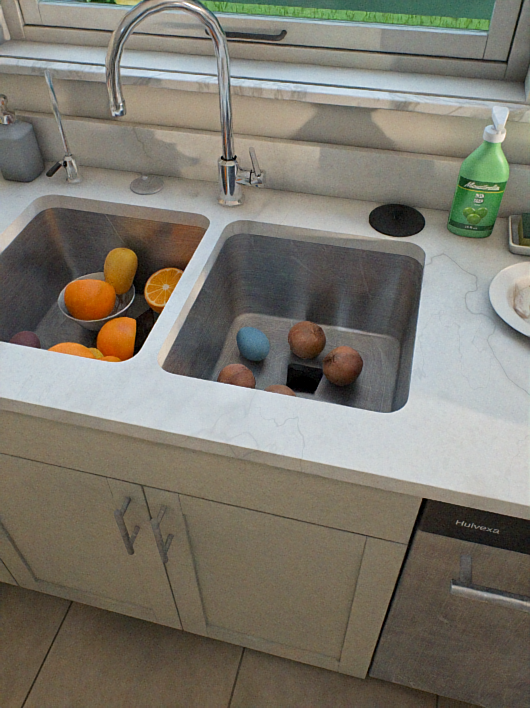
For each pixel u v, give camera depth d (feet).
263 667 4.779
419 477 2.478
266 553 3.454
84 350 3.309
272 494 2.943
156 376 2.884
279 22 3.638
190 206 3.898
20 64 3.835
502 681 3.858
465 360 2.927
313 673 4.743
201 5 3.063
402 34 3.515
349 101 3.468
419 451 2.566
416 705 4.578
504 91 3.417
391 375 3.878
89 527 3.819
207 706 4.595
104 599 4.625
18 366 2.943
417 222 3.696
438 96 3.423
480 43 3.446
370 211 3.828
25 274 4.027
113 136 4.049
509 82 3.501
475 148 3.573
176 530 3.479
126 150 4.099
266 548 3.411
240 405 2.754
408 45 3.548
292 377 4.007
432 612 3.437
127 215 3.996
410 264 3.698
